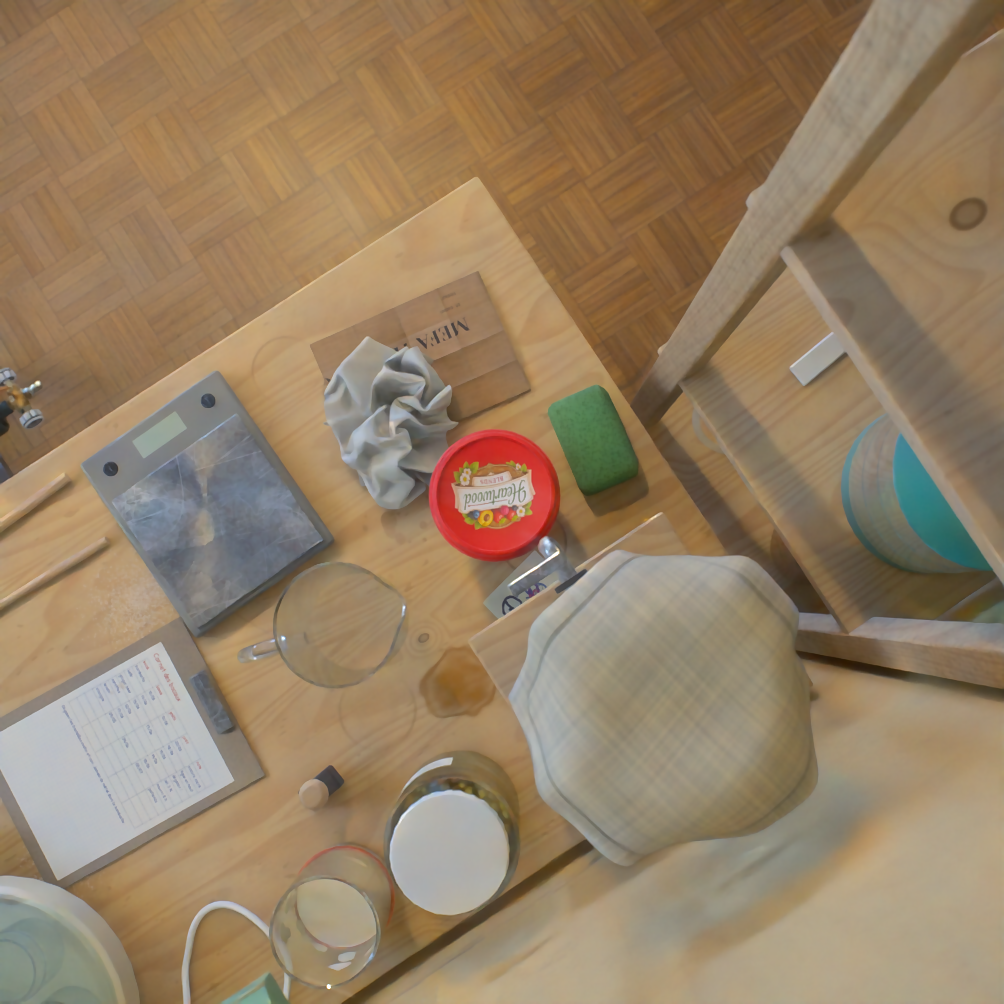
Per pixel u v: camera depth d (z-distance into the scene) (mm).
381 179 1939
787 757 689
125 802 1112
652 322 1920
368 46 1956
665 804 682
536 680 718
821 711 1067
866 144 515
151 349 1918
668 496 1136
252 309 1923
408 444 1089
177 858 1111
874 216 666
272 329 1149
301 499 1119
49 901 1056
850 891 656
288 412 1143
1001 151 669
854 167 551
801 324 1088
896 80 460
